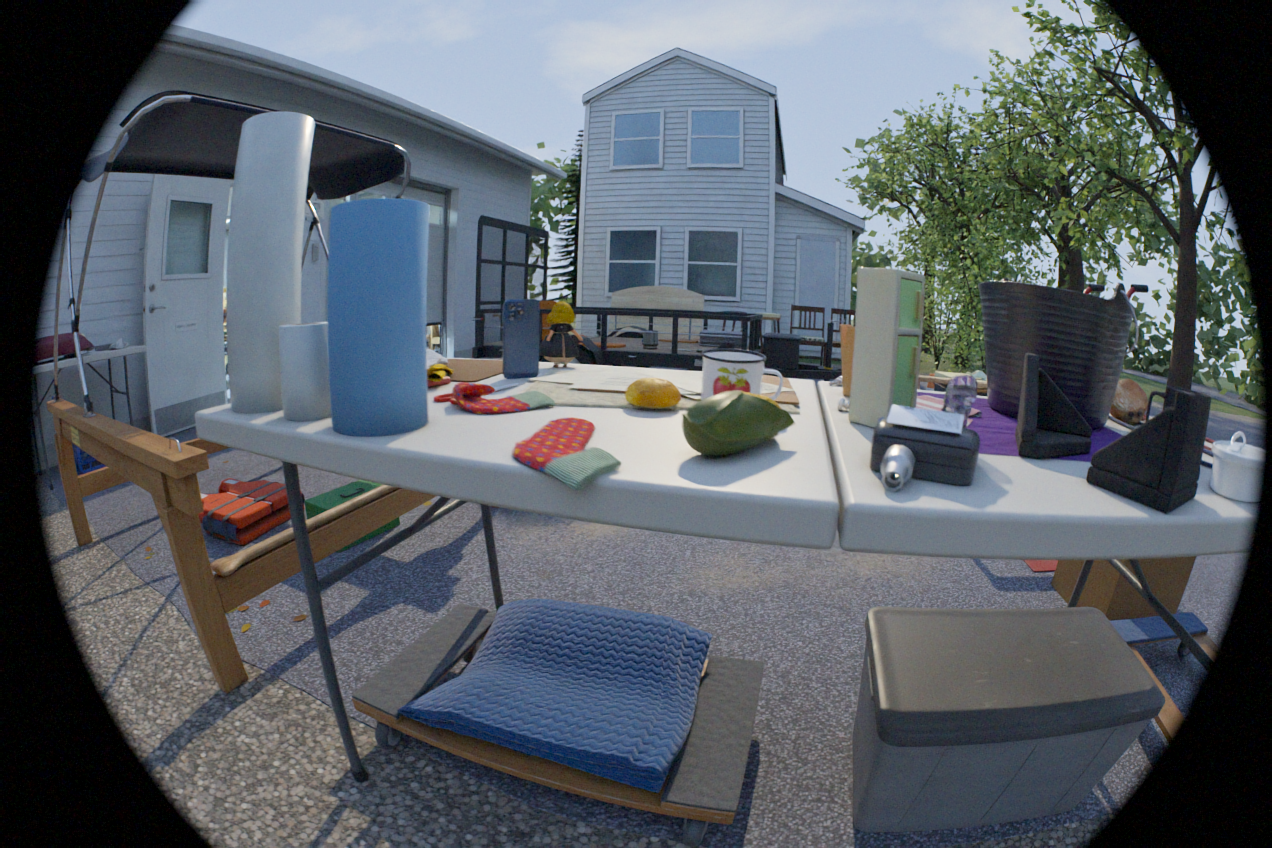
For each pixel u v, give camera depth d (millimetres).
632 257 10188
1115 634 749
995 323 809
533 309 1014
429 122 5376
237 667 958
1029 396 572
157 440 865
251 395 649
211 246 3253
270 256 628
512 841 728
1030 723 589
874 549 423
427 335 9294
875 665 815
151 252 2589
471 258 7452
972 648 824
